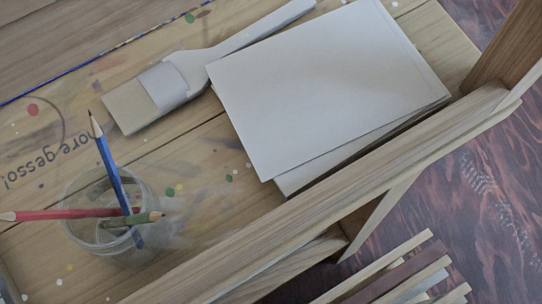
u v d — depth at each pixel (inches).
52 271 17.46
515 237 52.94
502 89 16.94
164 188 18.41
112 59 20.29
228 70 18.96
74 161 18.82
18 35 3.75
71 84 19.93
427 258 36.23
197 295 17.10
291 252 40.77
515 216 53.70
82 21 3.97
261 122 18.22
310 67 18.95
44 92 19.83
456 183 55.05
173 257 17.55
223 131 19.14
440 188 54.89
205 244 17.69
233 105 18.46
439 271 37.74
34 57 4.02
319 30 19.50
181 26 20.77
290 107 18.40
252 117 18.29
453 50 20.18
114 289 17.21
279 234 16.05
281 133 18.06
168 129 19.21
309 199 15.75
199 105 19.53
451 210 54.04
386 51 19.13
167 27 20.76
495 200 54.33
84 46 4.22
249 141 17.97
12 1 3.47
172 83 19.24
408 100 18.42
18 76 4.10
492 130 57.11
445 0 63.19
